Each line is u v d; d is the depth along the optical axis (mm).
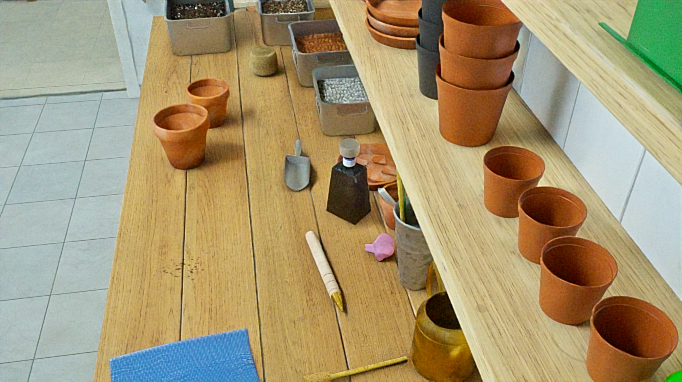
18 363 2177
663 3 314
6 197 2895
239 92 1831
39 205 2852
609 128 734
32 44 4164
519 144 858
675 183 629
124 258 1286
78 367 2166
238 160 1560
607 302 559
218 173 1517
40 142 3253
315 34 1967
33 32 4312
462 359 1021
